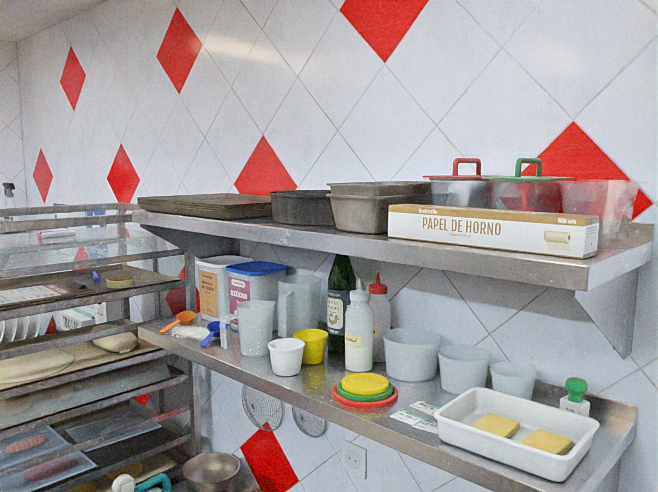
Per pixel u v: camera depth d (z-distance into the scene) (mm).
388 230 931
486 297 1136
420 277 1243
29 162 2847
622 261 787
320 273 1460
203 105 1742
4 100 2799
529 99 1032
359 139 1323
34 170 2809
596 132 957
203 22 1698
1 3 2126
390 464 1362
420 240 890
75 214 2507
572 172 992
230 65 1629
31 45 2675
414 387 1107
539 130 1025
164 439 1832
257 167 1592
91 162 2338
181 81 1812
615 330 863
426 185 1055
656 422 937
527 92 1033
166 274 2004
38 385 1462
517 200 1069
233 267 1479
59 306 1483
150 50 1925
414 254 860
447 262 821
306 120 1437
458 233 843
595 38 941
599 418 969
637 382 952
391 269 1297
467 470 833
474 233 825
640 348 943
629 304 908
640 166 915
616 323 863
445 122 1159
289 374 1160
